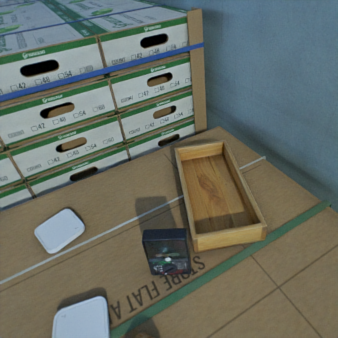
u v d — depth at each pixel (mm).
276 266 523
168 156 827
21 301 511
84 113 761
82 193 730
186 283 511
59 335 445
